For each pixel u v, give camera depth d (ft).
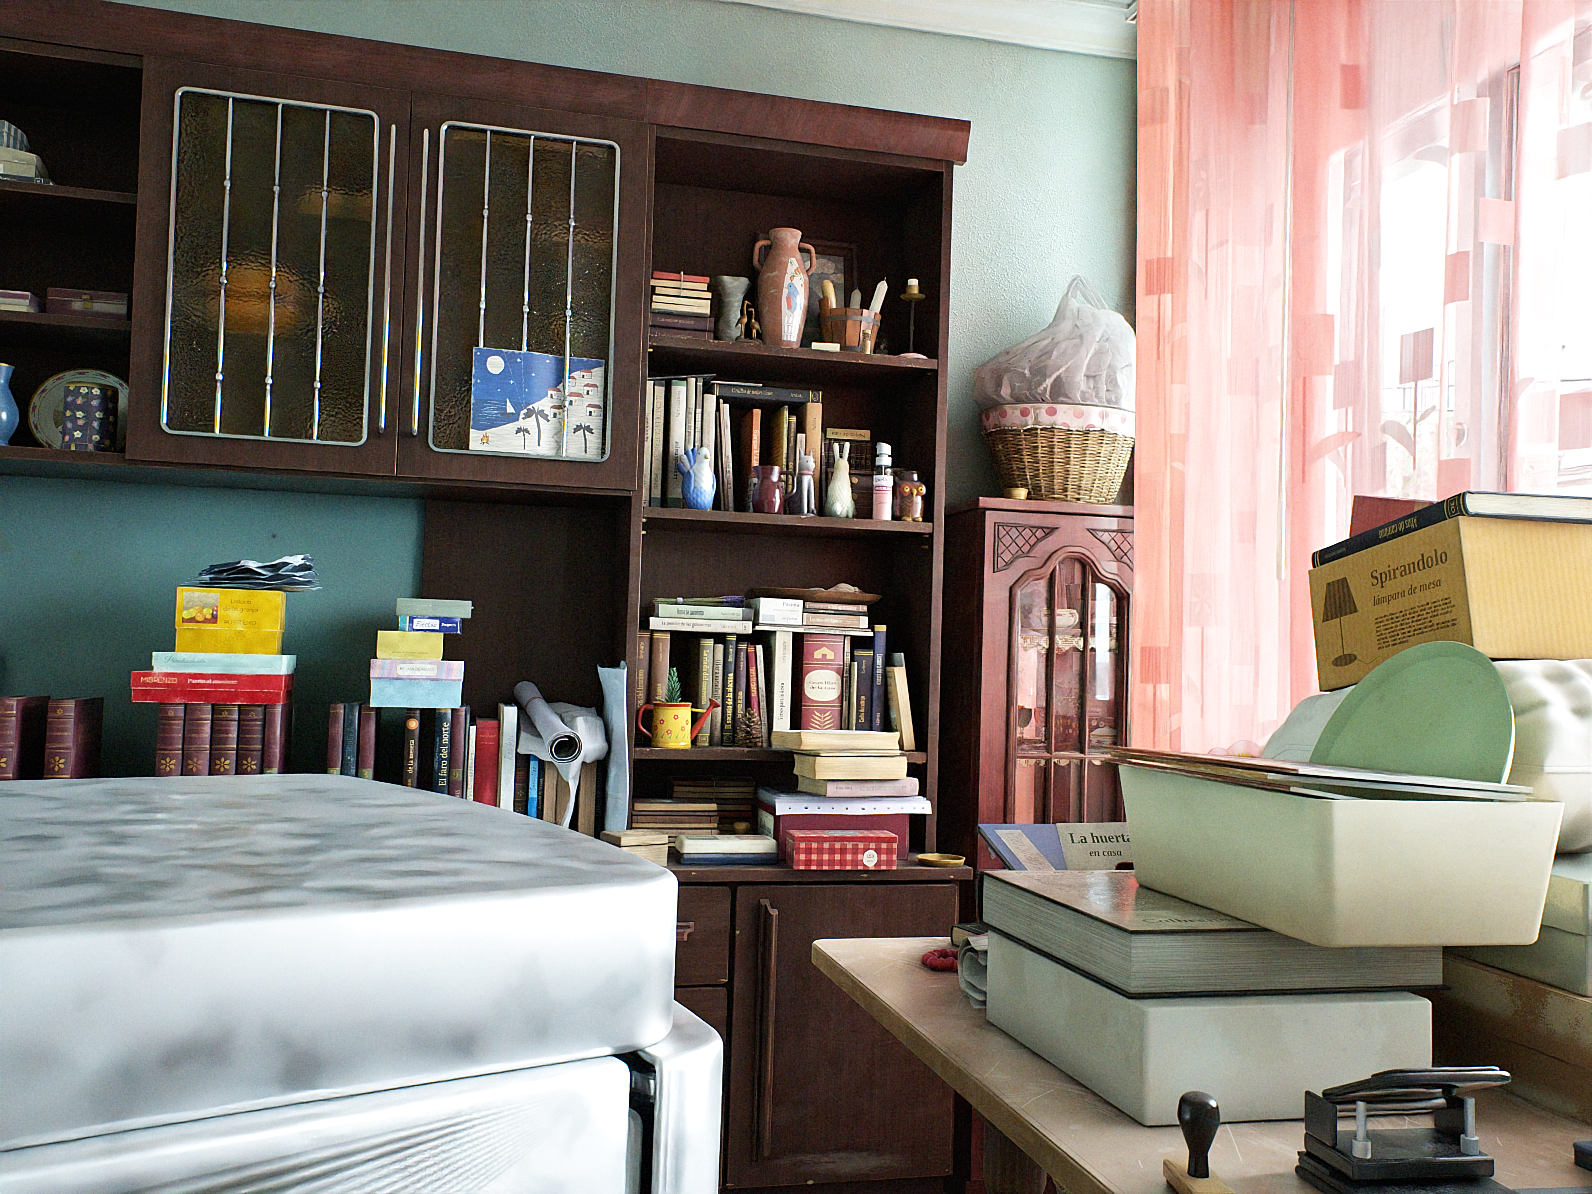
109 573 8.793
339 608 9.112
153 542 8.861
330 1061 2.174
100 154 8.829
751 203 9.834
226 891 2.281
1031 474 9.610
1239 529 8.316
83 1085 1.985
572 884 2.438
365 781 4.224
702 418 9.204
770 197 9.870
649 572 9.556
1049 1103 3.636
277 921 2.135
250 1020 2.109
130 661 8.802
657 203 9.671
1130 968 3.594
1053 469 9.573
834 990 8.292
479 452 8.396
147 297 8.010
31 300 8.085
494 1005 2.324
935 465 9.188
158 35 8.094
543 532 9.393
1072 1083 3.818
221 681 8.069
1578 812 3.949
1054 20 10.398
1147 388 8.999
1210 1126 2.987
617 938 2.454
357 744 8.376
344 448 8.233
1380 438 6.880
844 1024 8.299
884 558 9.969
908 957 5.371
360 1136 2.151
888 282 10.058
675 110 8.818
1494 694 3.974
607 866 2.657
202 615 8.073
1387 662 4.417
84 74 8.229
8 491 8.677
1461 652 4.148
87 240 8.790
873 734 8.667
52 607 8.709
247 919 2.113
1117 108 10.625
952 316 10.237
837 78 10.094
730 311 9.205
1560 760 3.872
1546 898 3.825
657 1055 2.470
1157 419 8.955
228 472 8.157
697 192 9.743
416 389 8.234
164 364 7.994
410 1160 2.194
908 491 9.157
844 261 9.942
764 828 8.983
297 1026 2.147
